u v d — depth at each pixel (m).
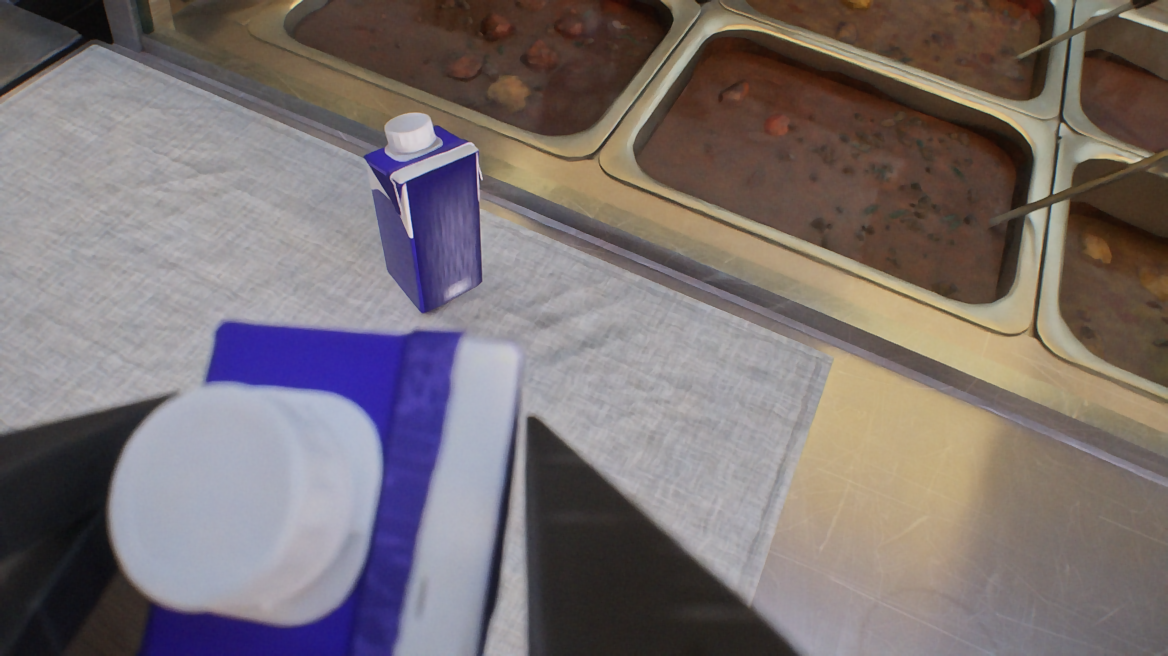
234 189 0.512
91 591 0.089
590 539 0.068
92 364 0.423
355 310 0.462
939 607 0.385
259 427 0.082
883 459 0.433
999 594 0.391
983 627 0.380
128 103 0.555
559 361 0.453
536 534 0.068
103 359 0.426
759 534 0.399
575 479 0.082
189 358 0.431
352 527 0.090
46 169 0.509
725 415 0.440
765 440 0.433
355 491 0.092
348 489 0.089
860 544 0.401
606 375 0.450
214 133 0.544
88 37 0.697
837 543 0.401
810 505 0.413
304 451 0.082
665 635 0.053
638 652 0.051
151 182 0.510
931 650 0.371
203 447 0.083
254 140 0.543
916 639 0.374
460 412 0.094
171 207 0.498
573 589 0.059
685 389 0.448
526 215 0.523
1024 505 0.423
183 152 0.529
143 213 0.493
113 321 0.442
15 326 0.433
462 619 0.087
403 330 0.456
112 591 1.149
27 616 0.079
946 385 0.468
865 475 0.426
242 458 0.082
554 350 0.457
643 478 0.412
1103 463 0.444
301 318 0.454
